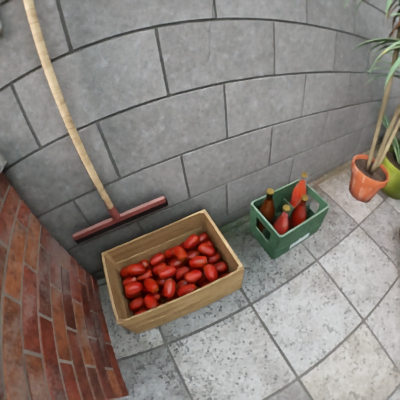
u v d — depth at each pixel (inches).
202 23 18.61
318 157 45.43
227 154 33.11
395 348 19.80
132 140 25.03
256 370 24.81
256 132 32.64
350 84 34.23
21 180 20.58
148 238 35.88
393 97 46.67
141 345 29.57
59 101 16.53
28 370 10.14
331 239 38.62
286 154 39.39
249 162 36.35
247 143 33.37
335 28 23.80
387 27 26.18
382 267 31.32
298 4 19.51
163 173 30.30
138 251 36.93
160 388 24.12
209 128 28.69
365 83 36.02
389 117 53.36
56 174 22.79
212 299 32.38
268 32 21.79
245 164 36.25
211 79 23.98
